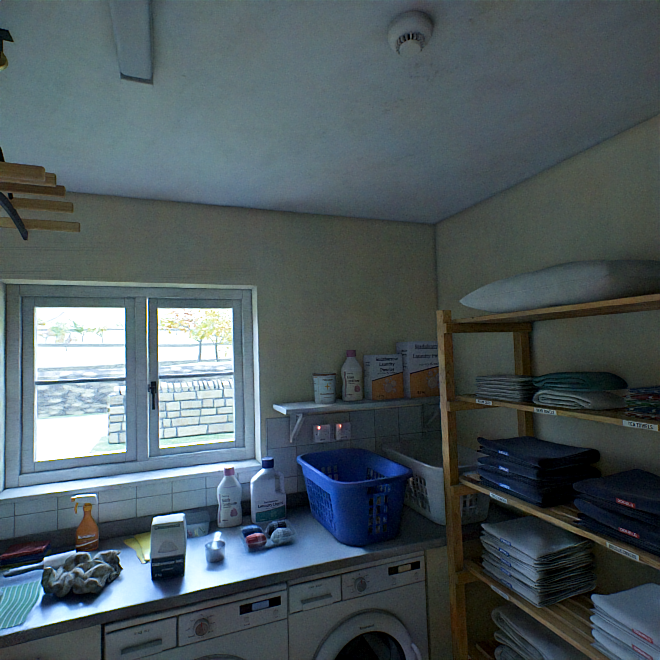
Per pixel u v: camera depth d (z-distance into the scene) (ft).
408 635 5.807
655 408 3.856
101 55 3.583
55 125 4.626
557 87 4.219
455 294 8.087
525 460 4.957
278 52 3.590
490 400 5.358
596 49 3.708
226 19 3.231
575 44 3.635
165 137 4.919
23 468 6.501
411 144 5.257
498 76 4.008
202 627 4.895
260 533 5.928
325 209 7.548
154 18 3.208
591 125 4.976
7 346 6.438
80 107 4.306
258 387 7.304
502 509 6.974
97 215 6.552
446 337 5.925
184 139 4.974
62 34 3.351
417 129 4.905
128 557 5.730
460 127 4.896
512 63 3.836
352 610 5.676
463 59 3.755
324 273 7.781
